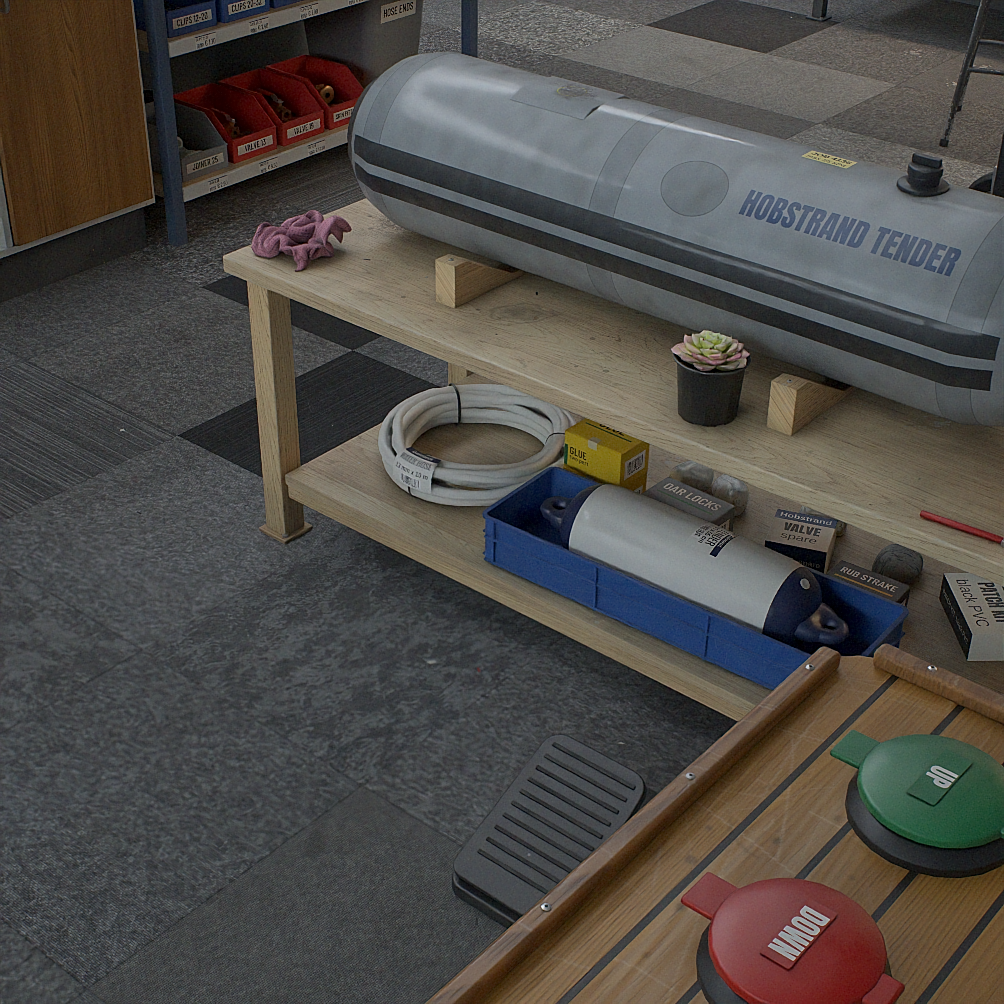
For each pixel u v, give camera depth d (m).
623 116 2.339
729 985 0.836
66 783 2.378
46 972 2.077
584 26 5.723
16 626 2.702
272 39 4.788
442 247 2.685
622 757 2.440
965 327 1.993
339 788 2.376
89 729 2.481
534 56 5.418
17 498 3.040
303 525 2.954
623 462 2.667
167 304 3.761
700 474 2.790
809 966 0.834
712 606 2.389
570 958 0.876
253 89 4.422
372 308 2.484
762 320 2.182
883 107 5.011
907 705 1.061
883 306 2.052
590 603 2.517
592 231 2.301
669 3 5.989
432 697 2.556
